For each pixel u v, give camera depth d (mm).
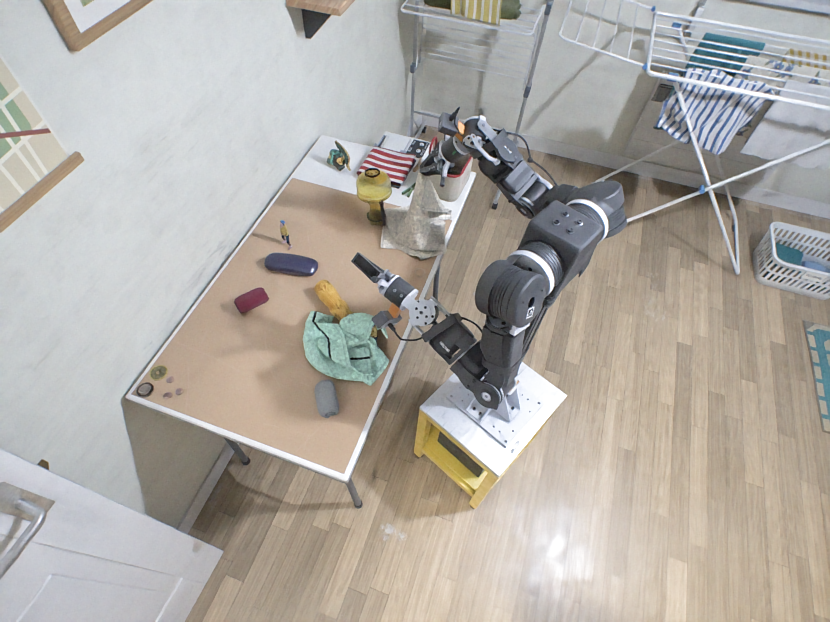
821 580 1656
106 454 1176
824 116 1781
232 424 1116
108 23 821
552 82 2592
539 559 1673
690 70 1764
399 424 1938
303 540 1690
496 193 2719
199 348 1228
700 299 2328
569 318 2248
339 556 1664
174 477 1513
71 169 846
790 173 2549
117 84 895
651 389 2051
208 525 1711
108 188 946
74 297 947
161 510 1498
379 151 1643
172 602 1411
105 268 999
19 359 874
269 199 1555
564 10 2303
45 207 833
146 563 1200
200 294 1349
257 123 1363
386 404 1985
